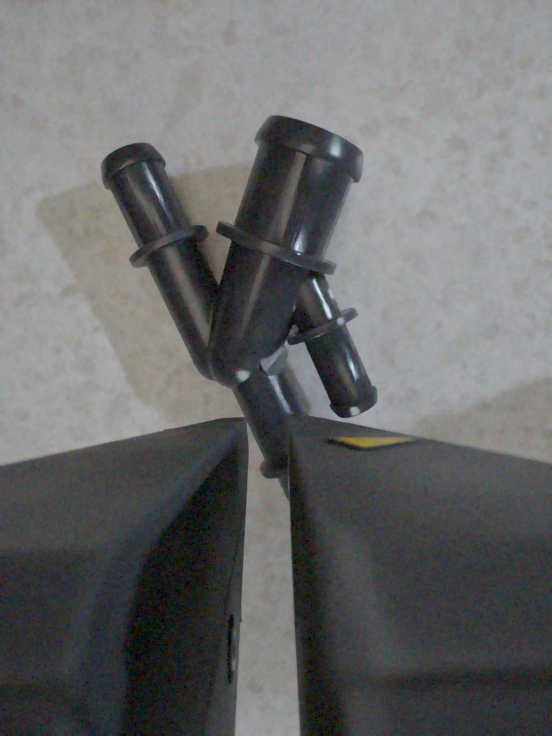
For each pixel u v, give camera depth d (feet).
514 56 0.591
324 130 0.466
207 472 0.166
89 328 0.633
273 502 0.656
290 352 0.633
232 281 0.525
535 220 0.611
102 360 0.638
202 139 0.606
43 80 0.601
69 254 0.623
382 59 0.593
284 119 0.473
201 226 0.552
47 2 0.591
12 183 0.615
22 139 0.609
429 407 0.639
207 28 0.592
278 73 0.596
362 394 0.546
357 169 0.496
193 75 0.598
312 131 0.465
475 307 0.624
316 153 0.466
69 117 0.605
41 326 0.634
